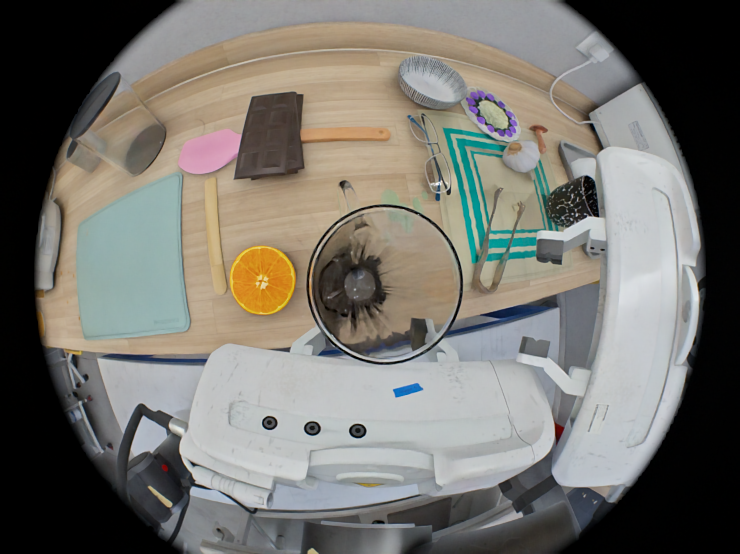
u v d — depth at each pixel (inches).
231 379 4.60
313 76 11.65
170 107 10.05
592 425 2.78
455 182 12.58
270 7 7.15
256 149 9.90
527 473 7.16
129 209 9.51
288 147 10.23
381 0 8.05
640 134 9.48
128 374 10.16
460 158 12.75
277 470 3.17
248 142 9.71
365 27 10.07
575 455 2.76
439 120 12.68
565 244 4.60
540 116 14.44
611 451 2.19
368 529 2.17
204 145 10.07
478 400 4.51
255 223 10.98
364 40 11.33
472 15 8.64
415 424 4.22
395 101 12.34
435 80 12.48
